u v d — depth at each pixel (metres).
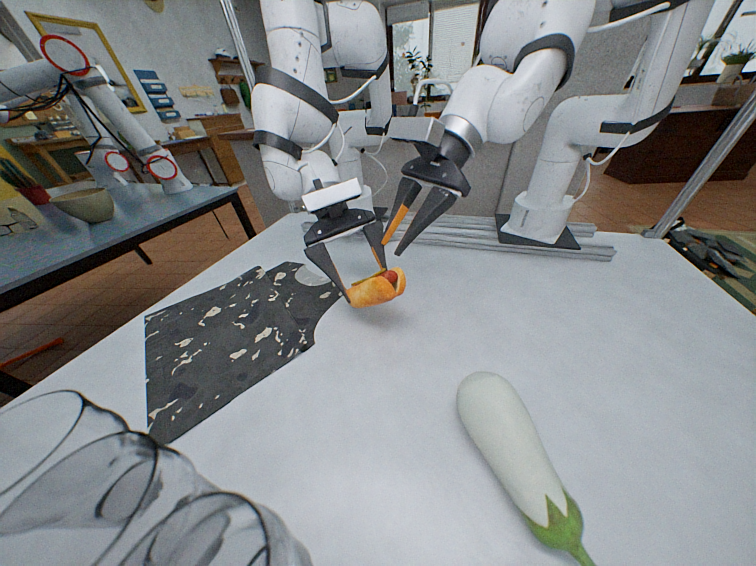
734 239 1.941
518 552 0.220
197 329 0.466
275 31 0.328
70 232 0.992
